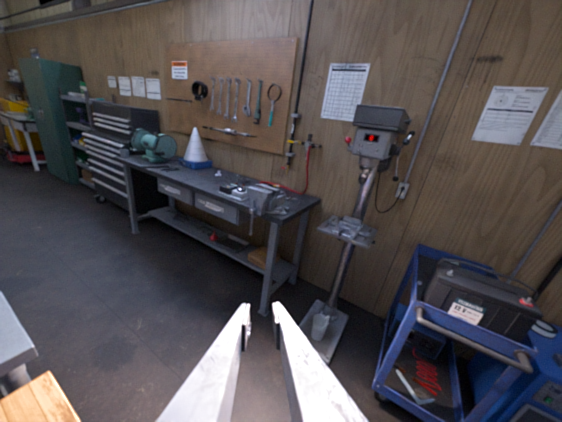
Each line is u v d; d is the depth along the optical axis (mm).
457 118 1324
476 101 1262
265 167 2144
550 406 997
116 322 1581
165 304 1779
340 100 1633
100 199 3256
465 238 1463
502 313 867
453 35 1239
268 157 2095
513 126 1212
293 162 1972
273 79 1834
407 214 1605
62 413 451
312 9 1525
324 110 1711
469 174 1364
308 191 1972
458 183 1404
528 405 1029
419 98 1392
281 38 1710
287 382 74
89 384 1222
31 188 3460
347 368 1494
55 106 3340
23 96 5176
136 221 2631
